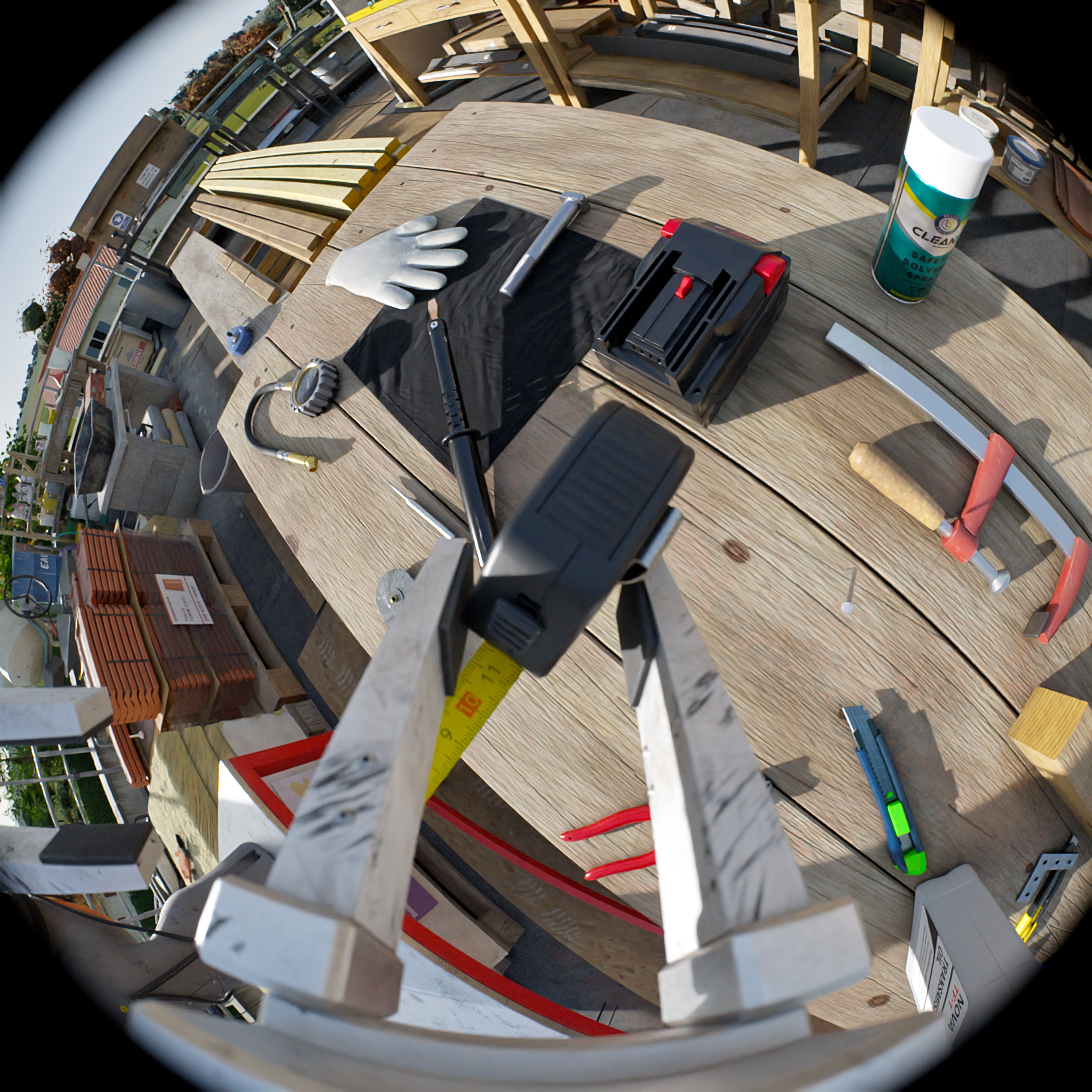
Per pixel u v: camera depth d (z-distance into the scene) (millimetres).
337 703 1530
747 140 1169
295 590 1675
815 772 285
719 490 338
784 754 297
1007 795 205
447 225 474
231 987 286
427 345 455
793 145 1101
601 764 348
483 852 1264
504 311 424
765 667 311
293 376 544
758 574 321
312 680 1589
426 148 525
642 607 92
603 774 346
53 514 2704
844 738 280
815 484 310
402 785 57
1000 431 246
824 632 298
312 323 546
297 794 1160
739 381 338
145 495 1764
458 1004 364
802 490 314
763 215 337
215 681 1322
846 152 1021
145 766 1226
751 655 316
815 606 302
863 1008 203
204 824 839
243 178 1128
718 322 261
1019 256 755
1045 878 151
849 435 302
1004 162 506
